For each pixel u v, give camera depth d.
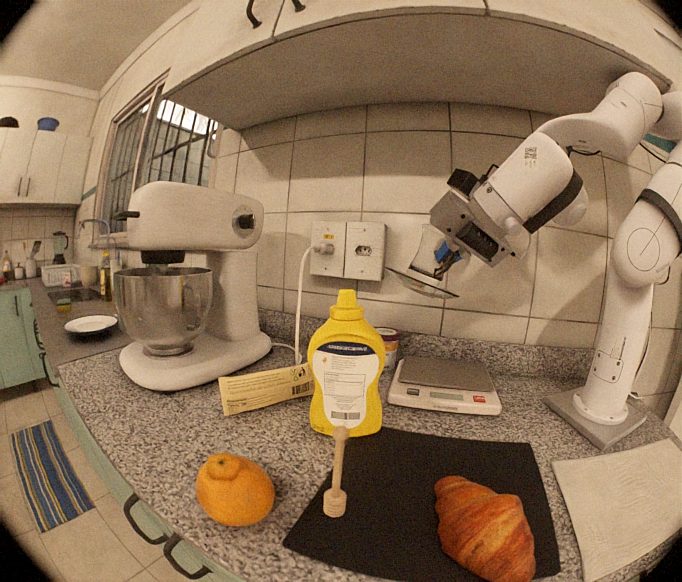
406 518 0.174
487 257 0.332
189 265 0.818
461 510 0.146
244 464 0.170
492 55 0.287
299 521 0.168
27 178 0.792
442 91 0.447
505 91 0.382
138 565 0.297
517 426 0.305
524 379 0.456
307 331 0.645
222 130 0.748
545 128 0.269
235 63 0.364
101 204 1.288
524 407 0.353
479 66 0.330
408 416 0.361
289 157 0.643
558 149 0.205
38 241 1.049
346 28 0.287
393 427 0.333
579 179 0.220
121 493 0.304
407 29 0.275
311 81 0.456
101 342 0.453
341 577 0.111
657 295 0.327
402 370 0.456
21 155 0.654
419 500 0.197
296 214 0.650
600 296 0.408
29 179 0.804
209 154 0.747
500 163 0.470
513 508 0.127
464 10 0.204
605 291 0.401
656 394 0.315
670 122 0.104
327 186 0.614
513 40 0.230
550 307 0.460
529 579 0.063
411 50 0.330
